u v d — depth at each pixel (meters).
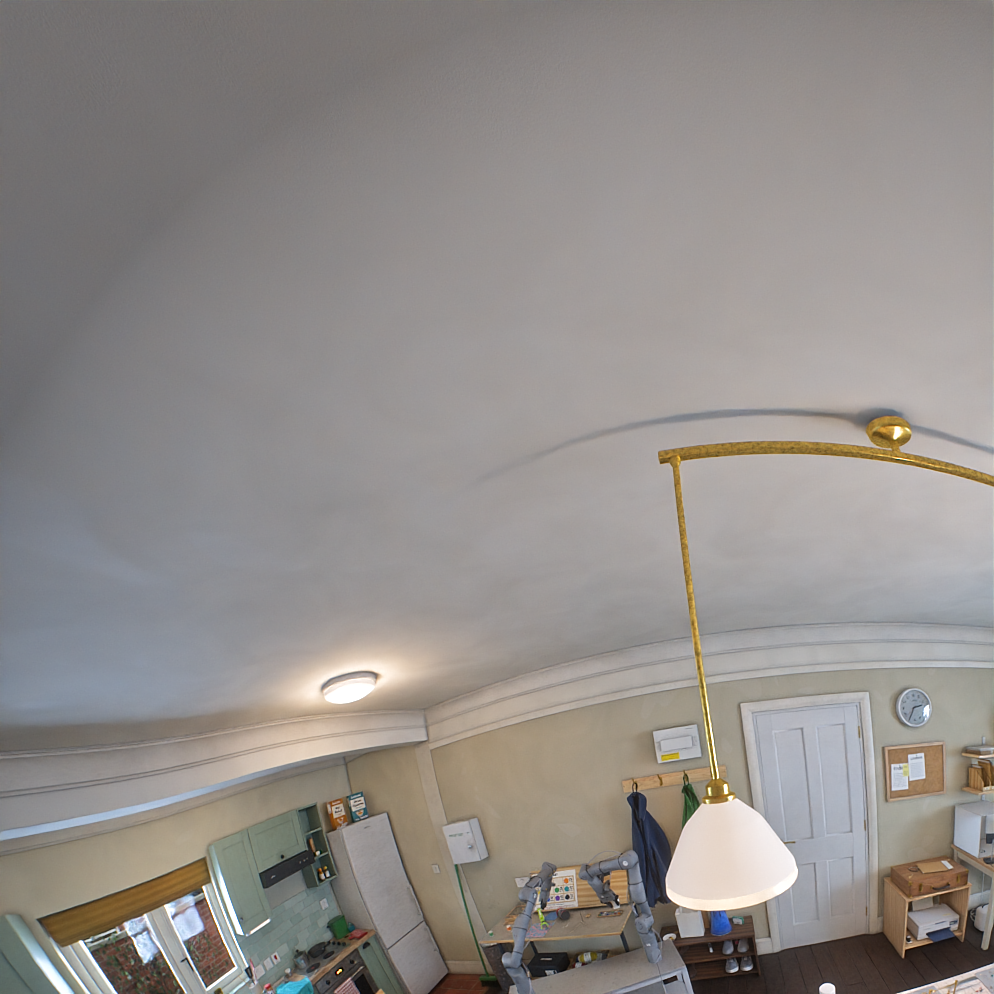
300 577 0.247
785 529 0.953
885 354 0.221
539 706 2.326
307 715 0.963
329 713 1.151
